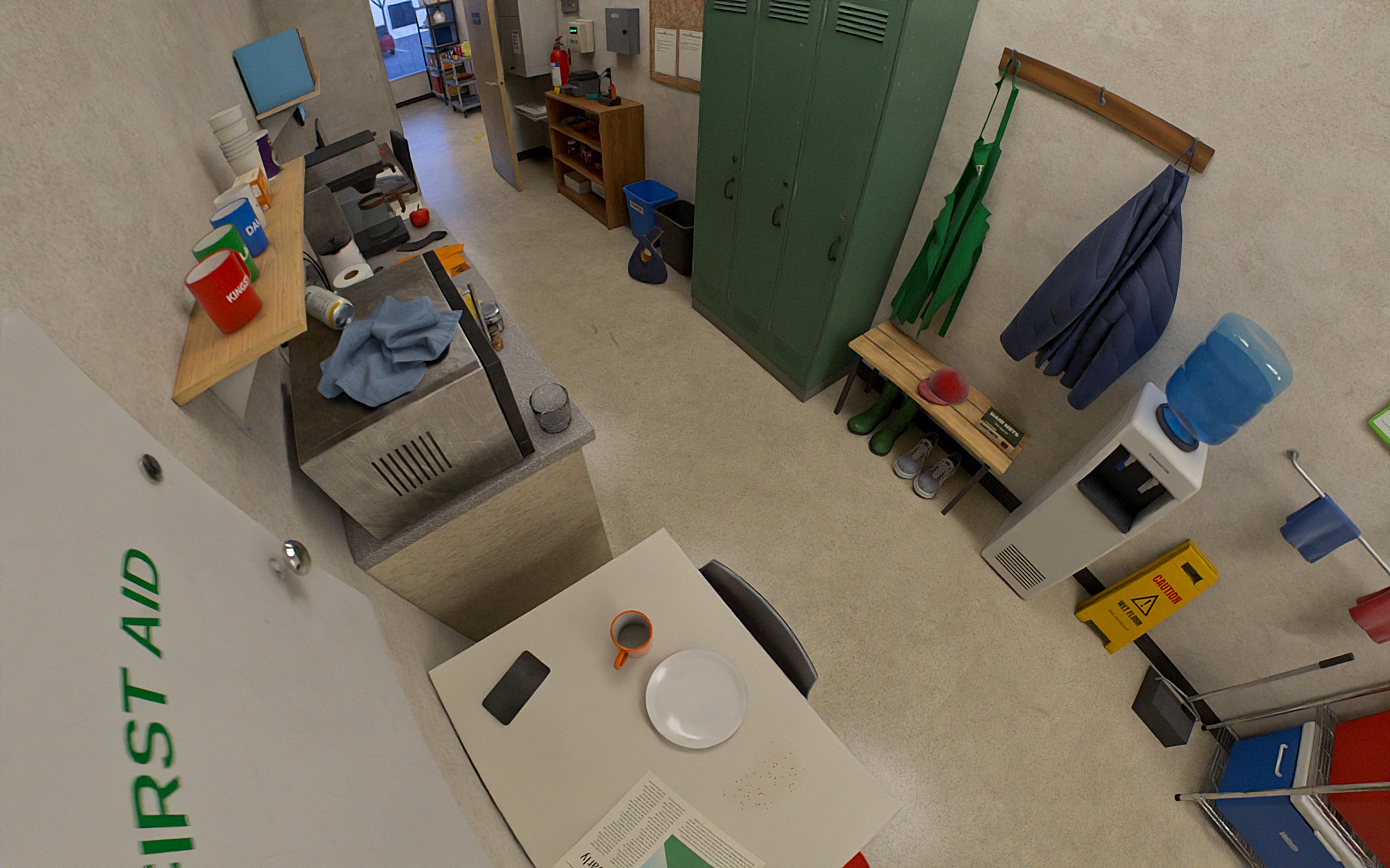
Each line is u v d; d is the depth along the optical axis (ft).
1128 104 2.647
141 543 0.528
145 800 0.289
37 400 0.360
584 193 11.446
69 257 0.791
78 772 0.225
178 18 1.831
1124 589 4.585
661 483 6.541
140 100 1.314
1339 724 2.076
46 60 0.619
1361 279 1.551
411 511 2.724
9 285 0.534
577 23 8.212
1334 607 2.260
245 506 1.632
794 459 6.848
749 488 6.534
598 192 11.197
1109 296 3.620
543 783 2.365
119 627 0.400
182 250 1.683
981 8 3.219
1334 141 1.357
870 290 6.240
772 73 4.520
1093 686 4.645
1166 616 4.109
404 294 2.802
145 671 0.412
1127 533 3.765
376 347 2.464
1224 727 3.572
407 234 4.930
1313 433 2.275
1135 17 2.150
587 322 8.551
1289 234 1.966
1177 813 3.328
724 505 6.363
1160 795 3.543
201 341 1.504
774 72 4.491
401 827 0.812
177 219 1.670
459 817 1.096
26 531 0.289
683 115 7.978
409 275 2.940
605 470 6.637
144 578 0.502
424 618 3.422
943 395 5.652
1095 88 2.816
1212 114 2.086
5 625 0.216
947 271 5.175
